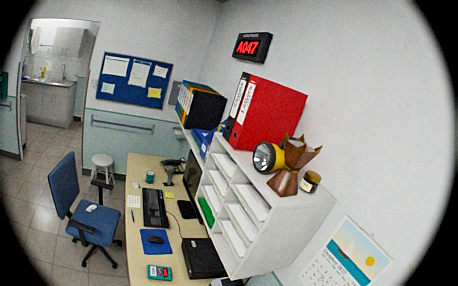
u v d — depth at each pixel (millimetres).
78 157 2836
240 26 1747
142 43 2202
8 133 1765
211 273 1046
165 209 1577
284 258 775
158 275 961
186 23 2285
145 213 1428
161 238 1245
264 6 1412
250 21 1588
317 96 904
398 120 530
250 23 1583
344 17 752
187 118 1679
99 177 2638
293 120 951
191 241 1234
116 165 2681
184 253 1169
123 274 1463
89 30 3284
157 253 1138
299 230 702
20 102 1824
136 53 2225
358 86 700
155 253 1132
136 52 2220
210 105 1708
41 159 2315
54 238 1387
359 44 689
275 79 1211
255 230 740
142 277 926
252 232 725
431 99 403
